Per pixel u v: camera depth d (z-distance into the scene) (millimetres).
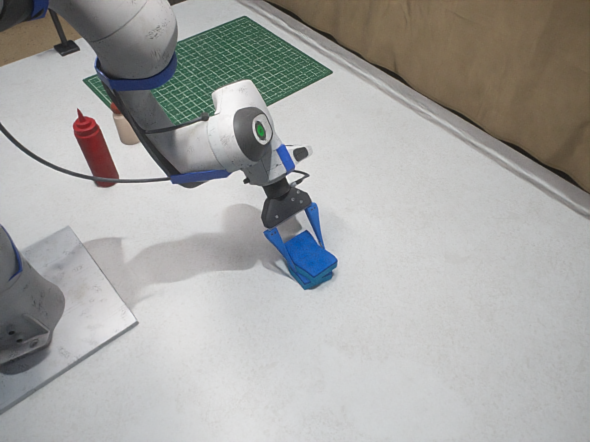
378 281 967
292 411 802
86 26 539
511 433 784
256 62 1460
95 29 540
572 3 955
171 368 848
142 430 781
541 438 779
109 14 529
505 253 1015
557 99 1087
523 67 1095
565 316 921
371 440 774
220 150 732
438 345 880
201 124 752
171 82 1390
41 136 1238
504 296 948
